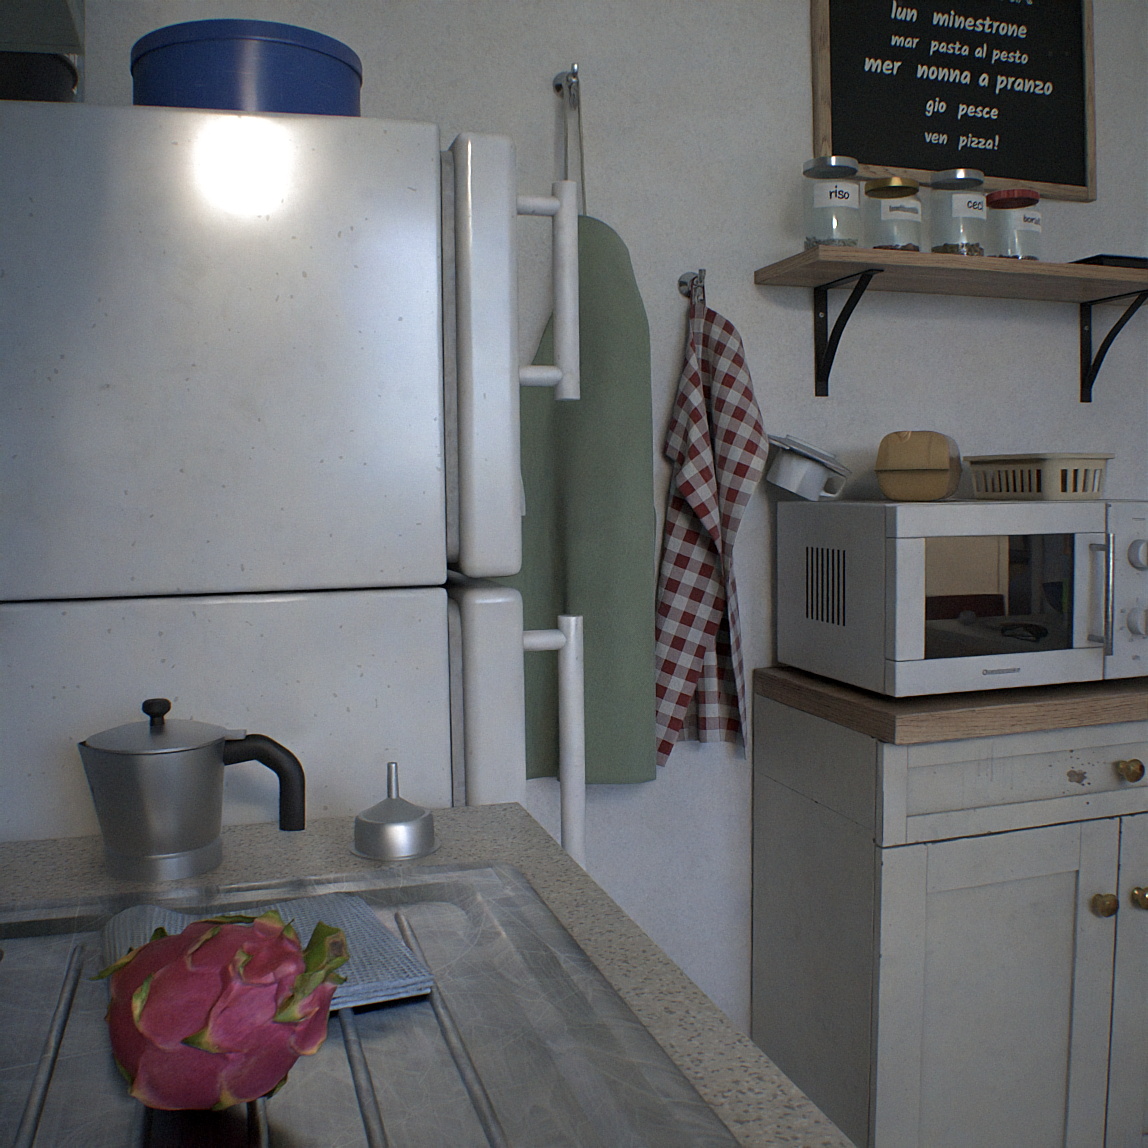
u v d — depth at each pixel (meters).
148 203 0.866
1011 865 1.620
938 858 1.584
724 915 1.950
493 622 0.964
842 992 1.664
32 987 0.587
